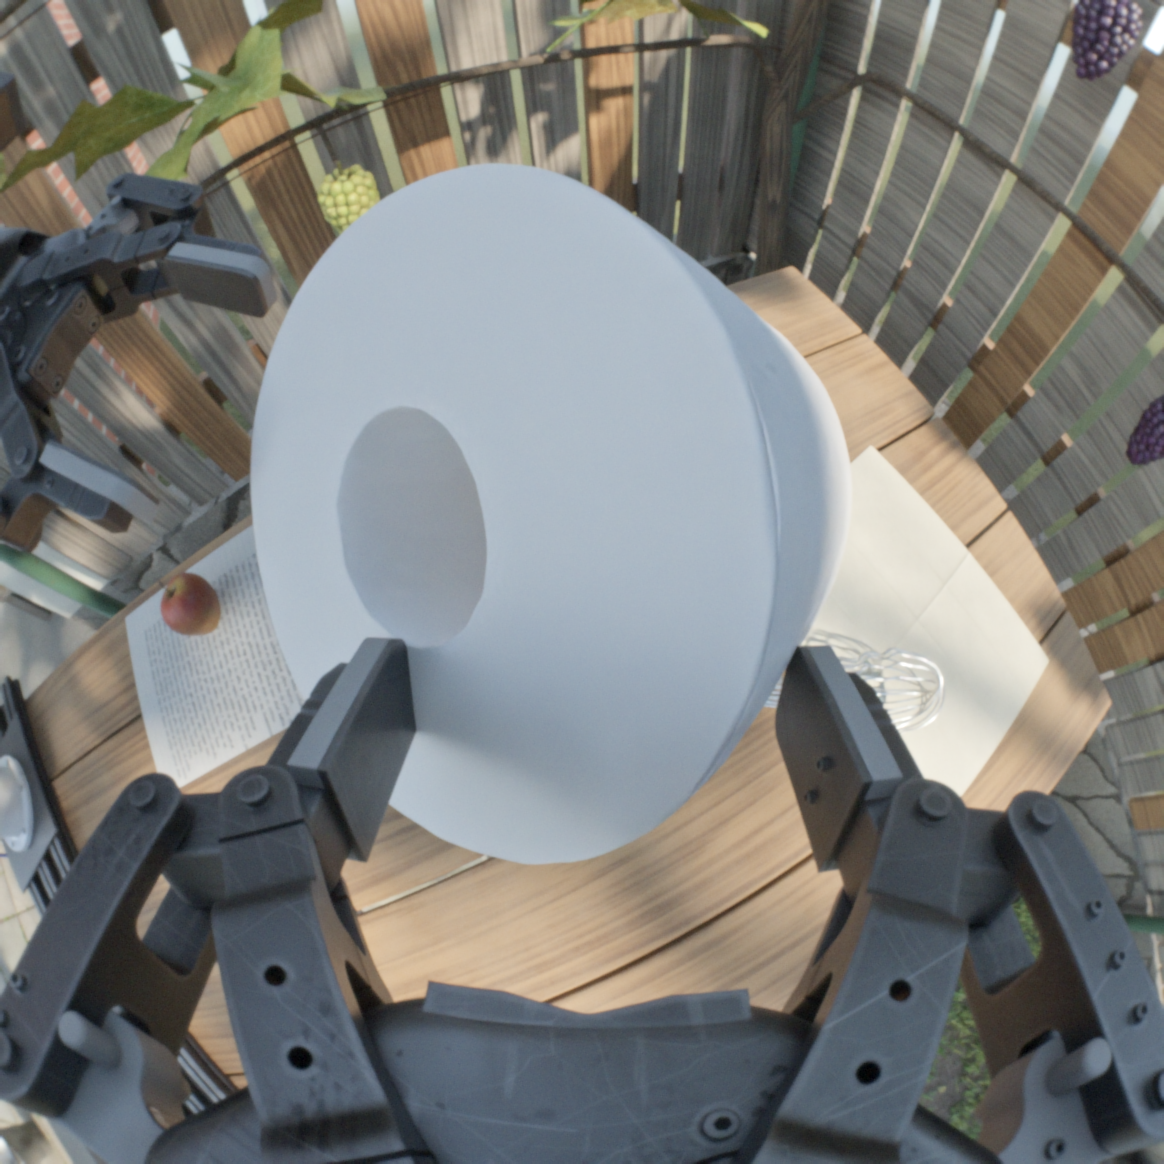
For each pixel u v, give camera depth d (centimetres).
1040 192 39.6
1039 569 44.0
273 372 11.4
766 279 57.8
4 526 8.3
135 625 46.4
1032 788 36.8
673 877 37.5
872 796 6.5
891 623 43.2
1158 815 58.6
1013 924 5.2
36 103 16.8
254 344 82.1
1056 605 42.5
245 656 44.8
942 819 5.4
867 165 72.5
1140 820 64.8
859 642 42.8
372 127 56.8
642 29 56.3
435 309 8.1
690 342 6.1
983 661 41.4
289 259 70.1
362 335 9.3
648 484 6.8
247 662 44.6
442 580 12.7
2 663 124.7
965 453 48.8
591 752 8.2
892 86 47.6
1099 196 33.6
